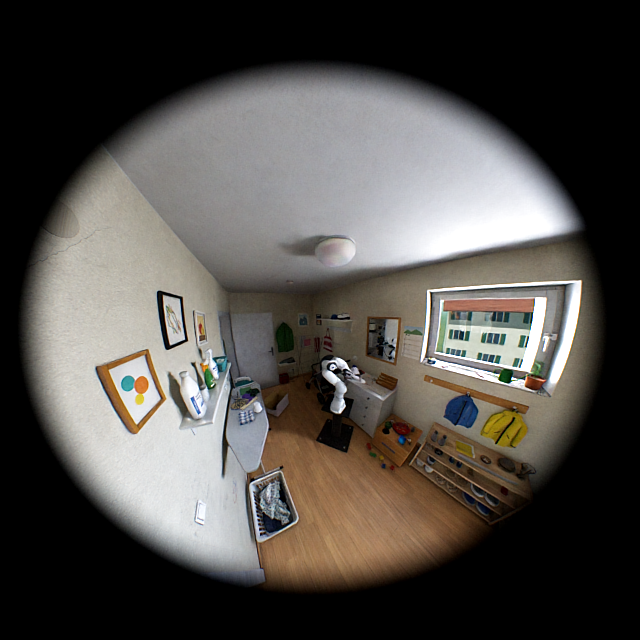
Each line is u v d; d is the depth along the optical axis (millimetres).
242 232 544
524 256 351
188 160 151
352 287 1919
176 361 458
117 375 167
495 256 496
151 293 325
